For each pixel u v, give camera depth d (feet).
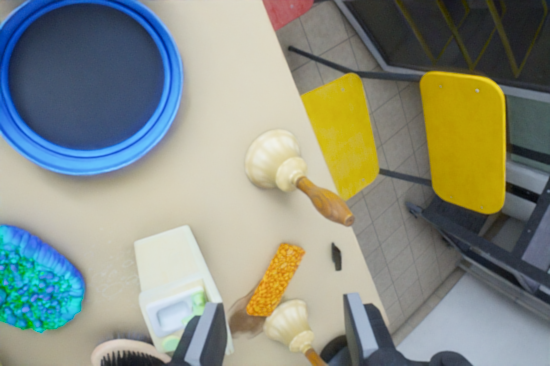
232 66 1.253
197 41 1.177
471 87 2.088
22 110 0.916
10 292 0.868
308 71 4.387
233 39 1.242
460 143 2.312
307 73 4.383
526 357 4.766
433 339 5.938
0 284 0.852
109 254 1.093
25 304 0.891
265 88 1.332
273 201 1.414
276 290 1.424
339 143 2.838
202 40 1.185
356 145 2.941
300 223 1.503
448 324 6.105
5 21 0.791
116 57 1.033
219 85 1.236
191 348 0.321
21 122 0.898
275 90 1.355
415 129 5.636
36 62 0.920
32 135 0.913
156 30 1.074
